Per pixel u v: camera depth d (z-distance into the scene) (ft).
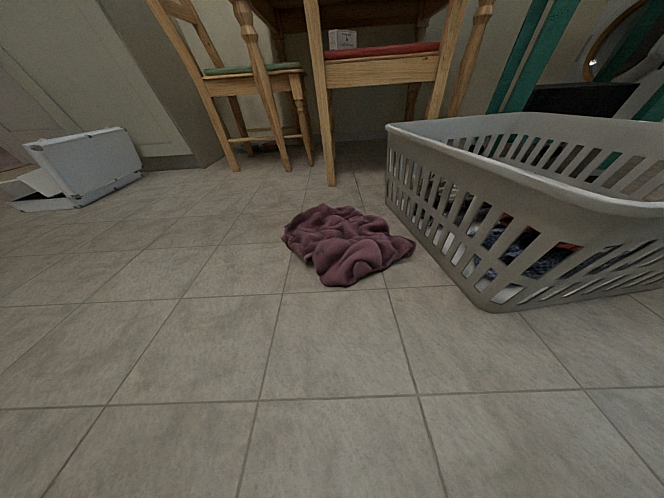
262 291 1.390
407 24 3.588
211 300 1.355
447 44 1.744
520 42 2.382
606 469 0.687
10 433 0.858
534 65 1.668
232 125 4.747
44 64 2.632
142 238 2.019
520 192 0.755
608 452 0.717
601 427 0.768
